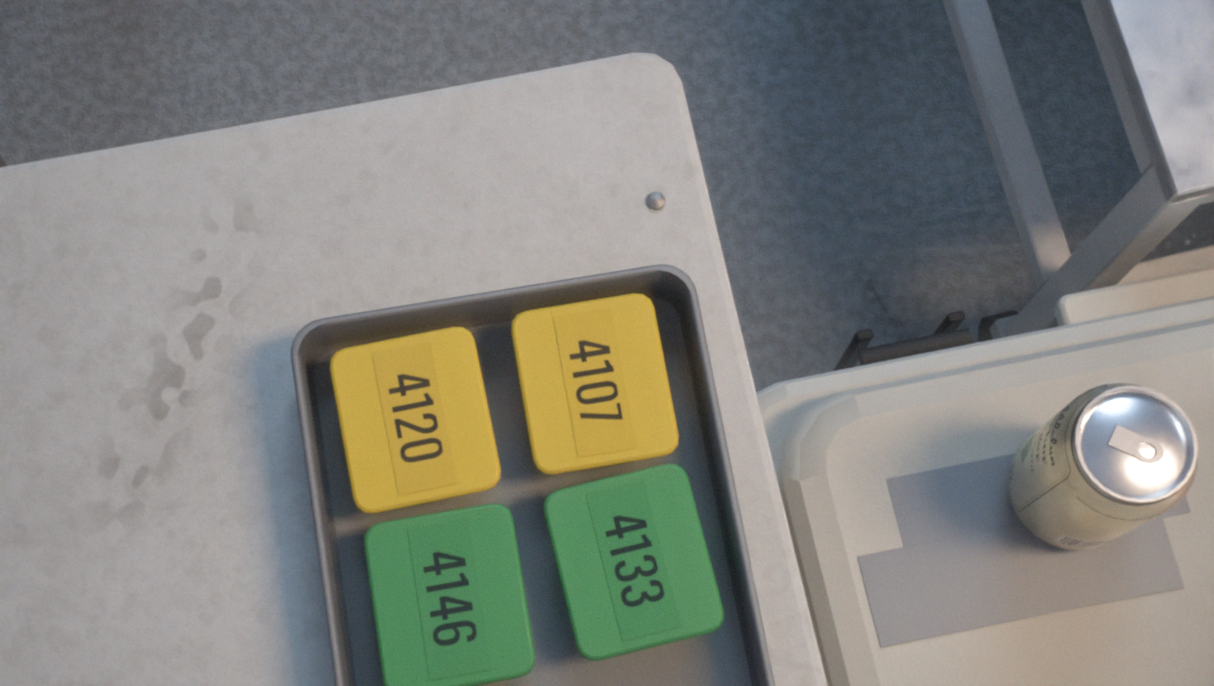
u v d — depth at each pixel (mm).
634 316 648
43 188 685
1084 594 993
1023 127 1338
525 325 647
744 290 1515
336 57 1560
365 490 631
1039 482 935
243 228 682
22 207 683
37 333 671
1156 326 1078
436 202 686
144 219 682
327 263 679
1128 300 1112
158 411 665
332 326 645
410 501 631
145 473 659
